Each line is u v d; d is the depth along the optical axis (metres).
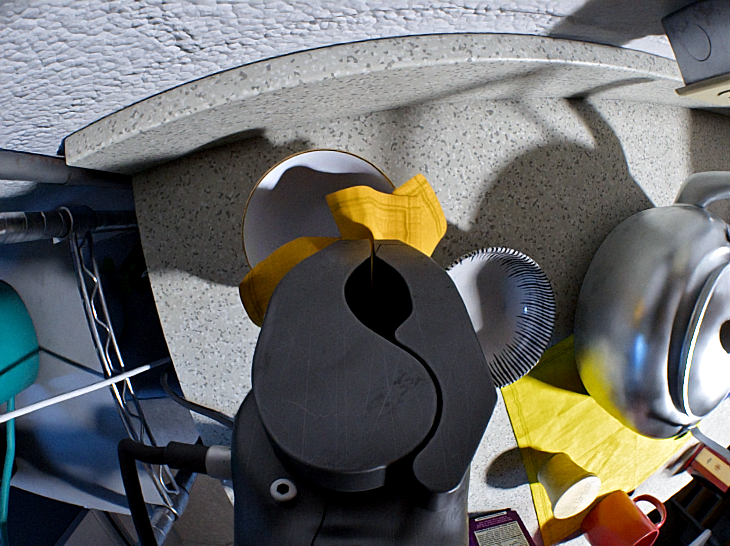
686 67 0.115
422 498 0.068
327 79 0.180
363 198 0.186
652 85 0.207
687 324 0.173
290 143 0.268
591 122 0.272
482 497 0.321
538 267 0.243
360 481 0.071
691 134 0.274
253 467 0.080
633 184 0.281
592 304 0.247
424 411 0.081
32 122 0.136
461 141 0.272
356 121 0.268
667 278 0.181
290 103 0.208
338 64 0.177
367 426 0.078
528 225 0.283
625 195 0.282
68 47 0.094
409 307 0.122
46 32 0.076
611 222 0.285
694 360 0.164
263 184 0.207
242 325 0.286
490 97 0.259
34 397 0.290
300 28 0.154
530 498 0.326
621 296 0.215
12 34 0.062
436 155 0.273
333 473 0.069
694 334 0.163
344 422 0.079
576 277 0.291
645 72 0.180
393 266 0.138
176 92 0.175
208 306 0.283
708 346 0.158
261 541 0.066
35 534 0.581
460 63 0.181
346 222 0.188
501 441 0.311
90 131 0.175
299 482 0.077
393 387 0.088
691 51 0.104
